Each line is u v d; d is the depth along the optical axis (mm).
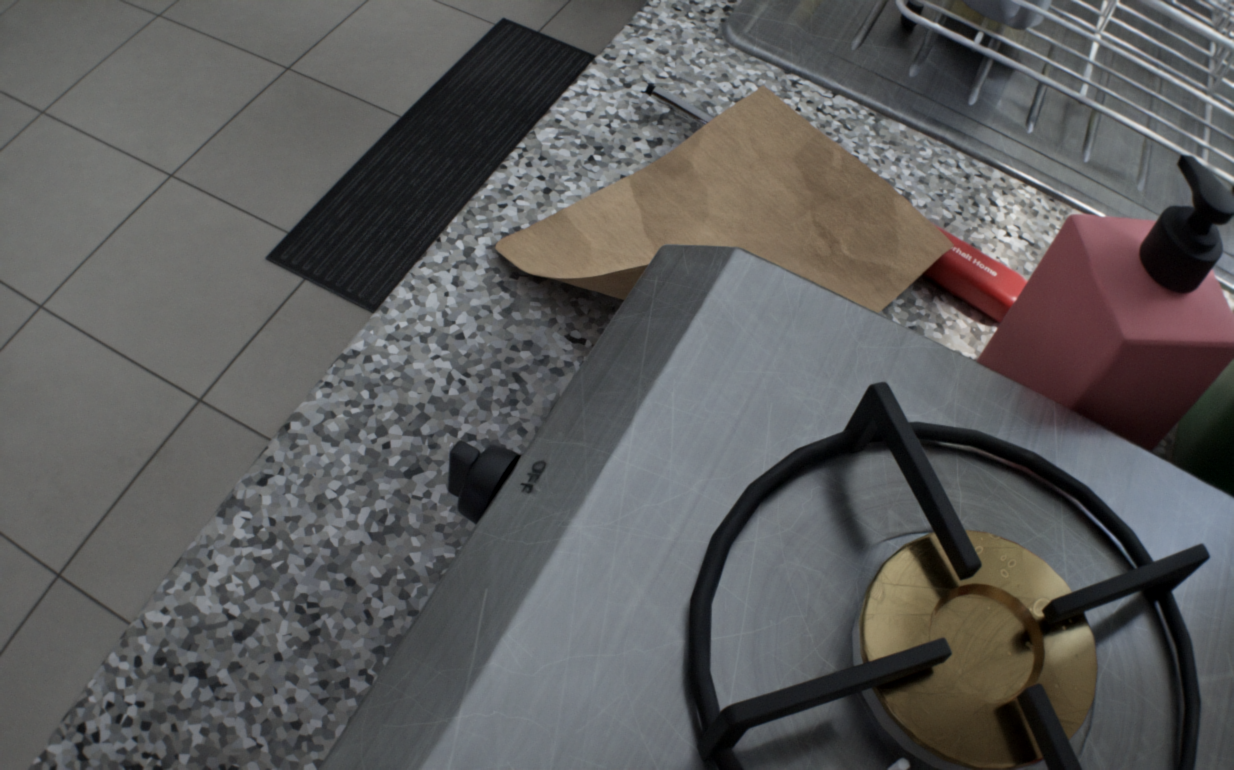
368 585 489
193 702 444
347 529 502
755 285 509
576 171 652
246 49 1999
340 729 450
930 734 375
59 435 1494
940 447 473
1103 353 490
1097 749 405
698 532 433
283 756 439
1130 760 404
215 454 1524
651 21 746
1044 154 738
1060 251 524
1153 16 899
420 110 1965
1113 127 784
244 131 1878
